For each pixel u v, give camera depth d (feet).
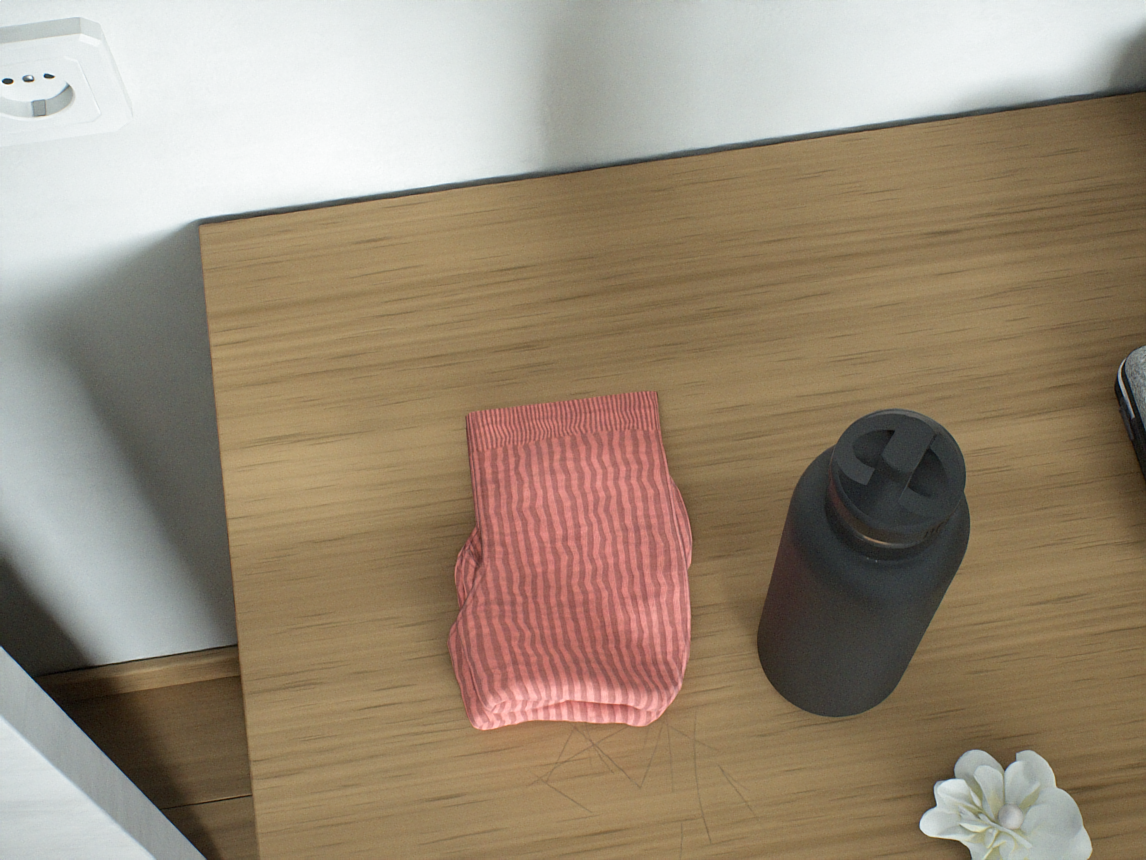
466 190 3.524
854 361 3.394
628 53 3.245
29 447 4.277
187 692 5.872
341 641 3.207
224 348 3.408
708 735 3.146
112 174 3.334
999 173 3.533
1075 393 3.369
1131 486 3.305
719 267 3.464
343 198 3.525
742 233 3.489
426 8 3.044
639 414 3.328
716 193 3.520
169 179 3.376
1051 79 3.536
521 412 3.331
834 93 3.462
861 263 3.466
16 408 4.092
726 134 3.532
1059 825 3.051
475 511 3.270
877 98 3.501
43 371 3.958
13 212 3.394
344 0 2.992
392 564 3.257
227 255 3.476
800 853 3.074
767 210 3.507
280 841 3.084
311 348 3.407
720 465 3.322
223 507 4.764
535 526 3.226
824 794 3.109
